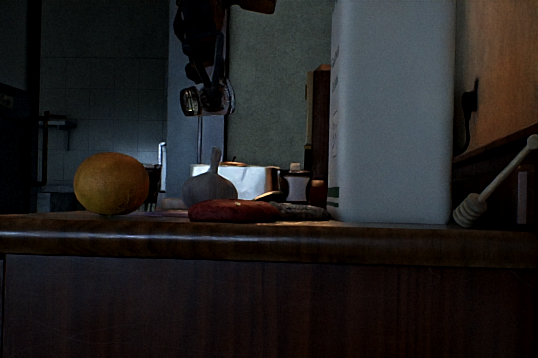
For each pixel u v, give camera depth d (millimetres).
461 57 1978
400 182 947
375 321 796
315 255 784
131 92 7668
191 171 1412
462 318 789
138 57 7672
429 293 792
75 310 822
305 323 802
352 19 946
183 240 793
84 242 801
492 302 787
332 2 3170
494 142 1139
